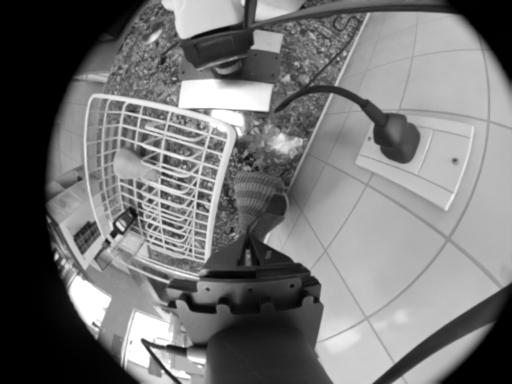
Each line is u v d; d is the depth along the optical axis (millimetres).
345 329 91
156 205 259
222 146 263
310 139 305
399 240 89
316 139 284
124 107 129
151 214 245
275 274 63
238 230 357
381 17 119
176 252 335
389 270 87
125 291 916
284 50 204
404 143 82
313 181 250
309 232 215
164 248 295
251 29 66
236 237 366
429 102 76
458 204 51
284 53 207
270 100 249
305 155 313
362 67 181
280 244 298
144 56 105
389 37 113
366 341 66
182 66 147
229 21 57
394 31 99
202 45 74
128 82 117
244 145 275
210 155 263
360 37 195
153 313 1020
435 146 69
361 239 126
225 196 309
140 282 347
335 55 224
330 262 154
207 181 283
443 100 61
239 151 277
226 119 242
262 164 302
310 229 215
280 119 271
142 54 99
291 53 210
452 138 54
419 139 80
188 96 186
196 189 256
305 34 190
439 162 65
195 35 62
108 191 185
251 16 55
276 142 290
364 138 158
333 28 188
